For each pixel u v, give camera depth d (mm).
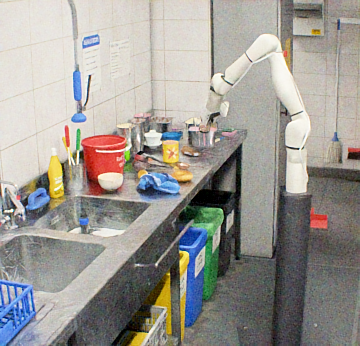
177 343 2991
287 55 4171
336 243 4493
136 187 2956
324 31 5593
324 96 5770
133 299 2367
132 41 3781
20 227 2510
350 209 5144
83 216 2824
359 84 5635
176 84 4120
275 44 2829
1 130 2515
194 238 3541
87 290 1995
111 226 2875
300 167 2867
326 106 5792
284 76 2830
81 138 3234
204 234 3436
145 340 2658
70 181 2938
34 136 2776
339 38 5516
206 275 3682
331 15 5529
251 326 3417
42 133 2843
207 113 3151
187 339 3327
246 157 4141
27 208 2637
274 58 2884
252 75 3969
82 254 2390
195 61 4035
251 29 3884
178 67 4082
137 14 3818
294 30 5593
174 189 2897
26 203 2722
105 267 2158
